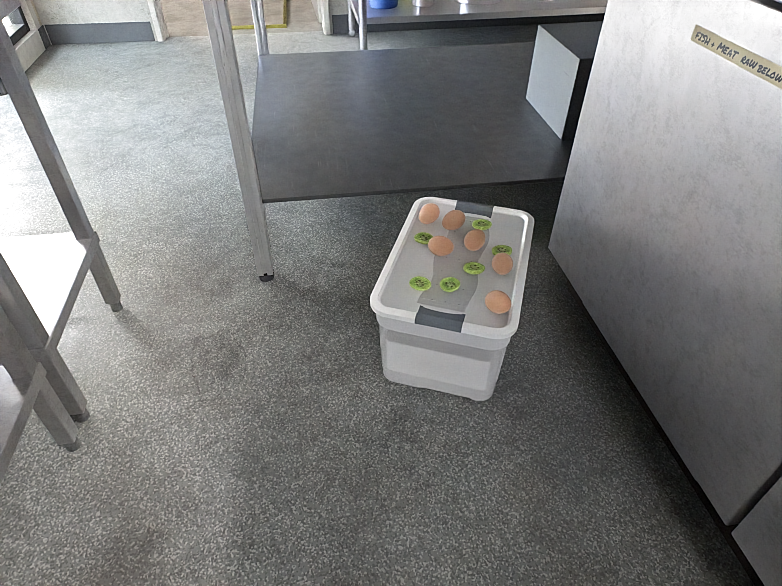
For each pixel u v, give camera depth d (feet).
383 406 3.890
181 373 4.113
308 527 3.234
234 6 11.760
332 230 5.524
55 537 3.191
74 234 4.075
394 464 3.546
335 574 3.037
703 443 2.931
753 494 2.628
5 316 2.926
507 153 5.153
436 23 10.556
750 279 2.497
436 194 6.052
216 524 3.247
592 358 4.241
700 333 2.863
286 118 5.720
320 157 5.081
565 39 5.269
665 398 3.220
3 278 2.946
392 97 6.151
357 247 5.310
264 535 3.198
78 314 4.590
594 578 3.029
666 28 2.888
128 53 9.471
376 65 6.919
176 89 8.281
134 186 6.150
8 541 3.175
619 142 3.418
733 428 2.701
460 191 6.101
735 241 2.562
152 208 5.814
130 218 5.669
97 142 6.953
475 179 4.787
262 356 4.243
